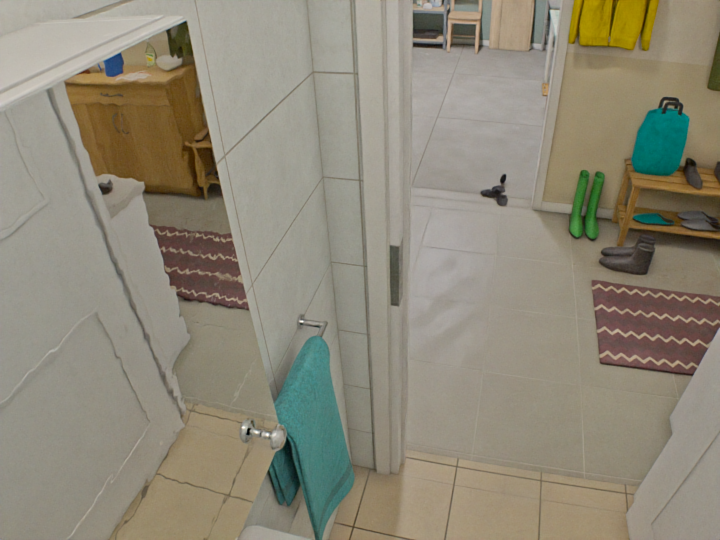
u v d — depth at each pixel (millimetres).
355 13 982
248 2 769
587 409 2171
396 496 1908
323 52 1046
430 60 6123
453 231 3263
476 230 3263
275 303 1050
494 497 1883
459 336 2554
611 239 3142
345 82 1076
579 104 2939
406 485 1942
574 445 2036
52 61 300
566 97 2935
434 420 2175
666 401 2172
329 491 1296
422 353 2477
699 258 2961
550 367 2370
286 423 968
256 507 1071
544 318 2626
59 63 300
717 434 1224
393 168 1174
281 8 884
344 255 1368
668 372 2297
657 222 2987
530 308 2689
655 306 2645
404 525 1815
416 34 6479
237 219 843
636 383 2263
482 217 3377
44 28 389
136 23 371
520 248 3101
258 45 824
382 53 1010
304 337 1256
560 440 2060
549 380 2311
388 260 1341
